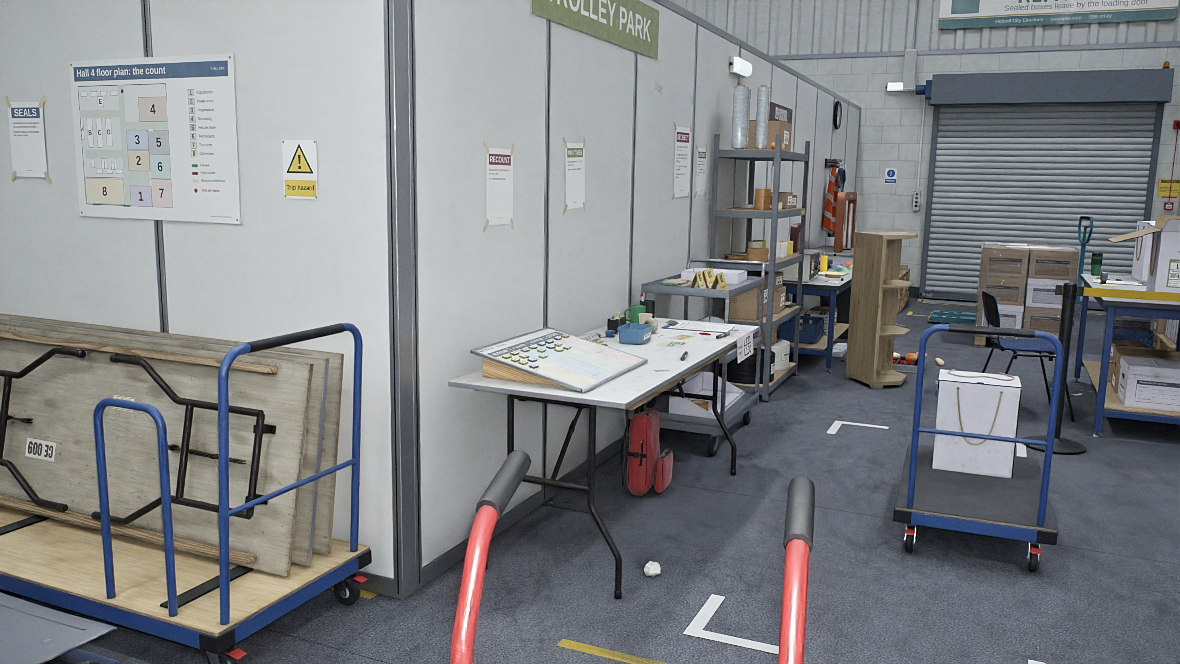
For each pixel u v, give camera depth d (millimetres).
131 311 3579
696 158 5874
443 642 2939
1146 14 10645
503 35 3535
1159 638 3058
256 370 2962
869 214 12247
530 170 3830
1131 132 10851
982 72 11448
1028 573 3553
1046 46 11112
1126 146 10889
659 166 5257
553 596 3278
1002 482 4018
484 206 3514
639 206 5020
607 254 4665
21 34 3607
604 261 4637
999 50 11325
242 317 3347
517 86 3669
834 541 3833
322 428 3008
